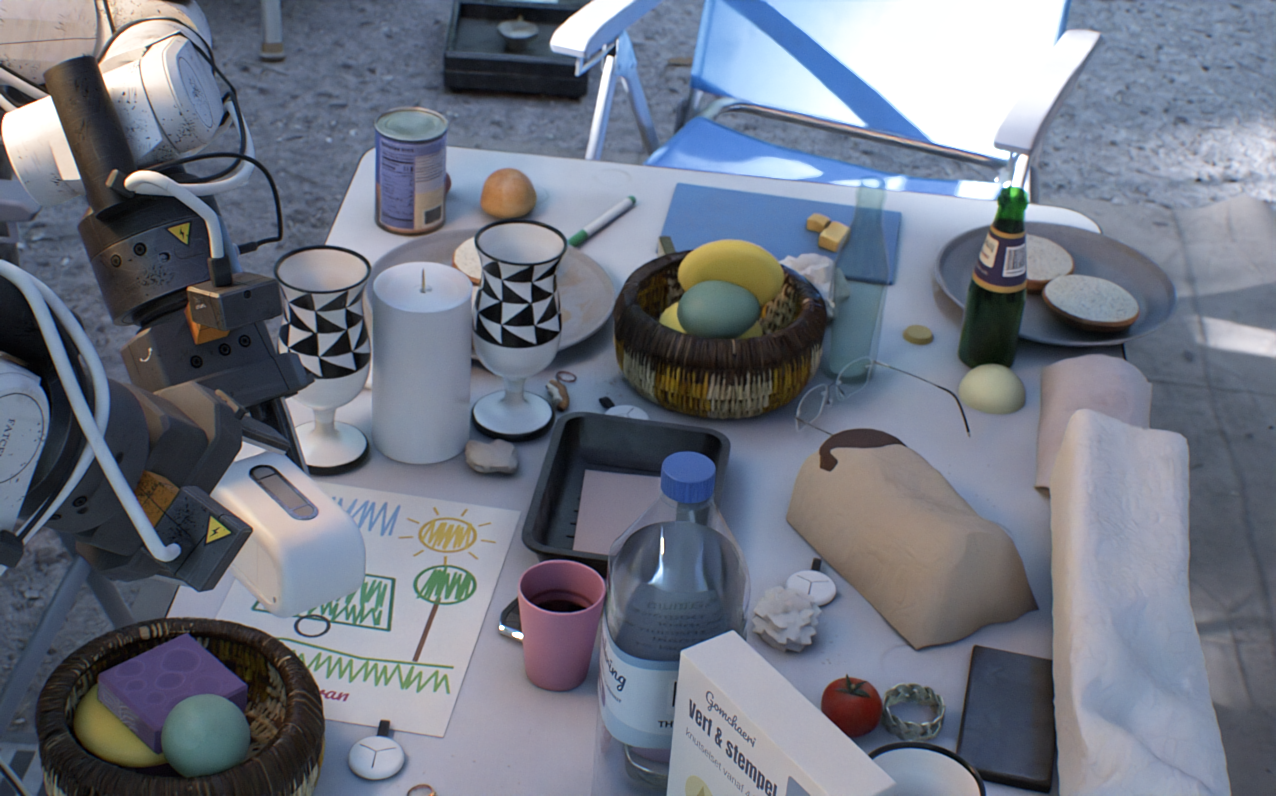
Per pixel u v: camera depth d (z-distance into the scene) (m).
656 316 2.200
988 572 1.836
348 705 1.718
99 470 1.186
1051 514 1.925
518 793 1.651
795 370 2.075
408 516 1.929
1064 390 2.109
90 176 1.365
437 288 1.957
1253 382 3.537
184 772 1.536
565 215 2.408
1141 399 2.108
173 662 1.623
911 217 2.458
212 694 1.559
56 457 1.157
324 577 1.356
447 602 1.833
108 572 1.277
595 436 2.024
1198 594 3.056
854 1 3.244
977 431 2.105
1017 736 1.728
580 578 1.756
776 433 2.079
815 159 3.222
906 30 3.226
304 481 1.398
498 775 1.666
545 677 1.741
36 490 1.161
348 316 1.901
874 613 1.861
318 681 1.739
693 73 3.298
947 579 1.816
